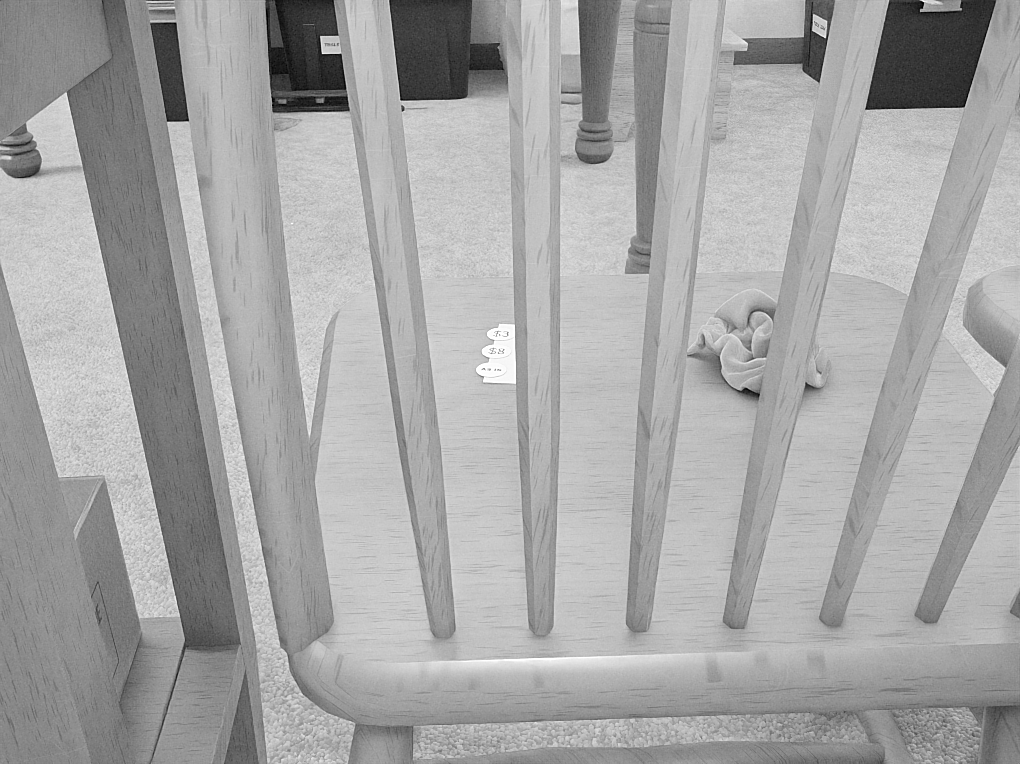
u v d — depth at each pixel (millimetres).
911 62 2856
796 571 466
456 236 2086
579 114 2917
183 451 702
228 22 276
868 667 421
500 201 2270
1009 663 422
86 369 1598
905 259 1962
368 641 429
